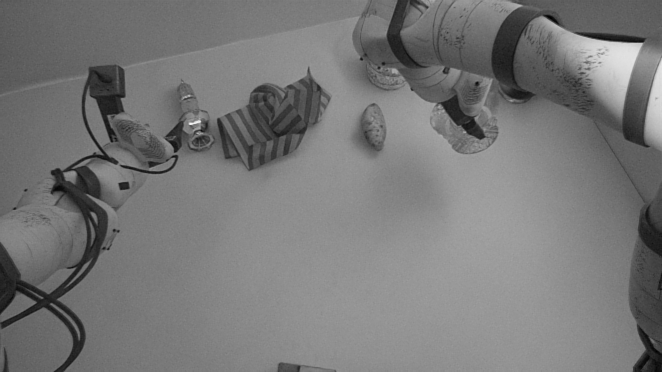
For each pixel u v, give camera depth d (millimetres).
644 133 362
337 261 964
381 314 921
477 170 1053
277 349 891
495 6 450
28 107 1108
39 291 394
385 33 522
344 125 1098
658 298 446
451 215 1008
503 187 1037
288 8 1151
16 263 409
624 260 971
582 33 460
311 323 912
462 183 1040
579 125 1106
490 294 939
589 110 390
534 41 408
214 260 961
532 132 1096
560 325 916
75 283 419
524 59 417
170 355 885
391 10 533
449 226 998
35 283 437
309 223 997
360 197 1023
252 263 960
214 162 1054
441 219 1004
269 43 1196
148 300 926
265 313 919
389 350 893
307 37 1205
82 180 615
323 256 968
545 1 1166
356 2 1196
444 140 1084
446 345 898
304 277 949
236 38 1185
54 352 884
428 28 491
